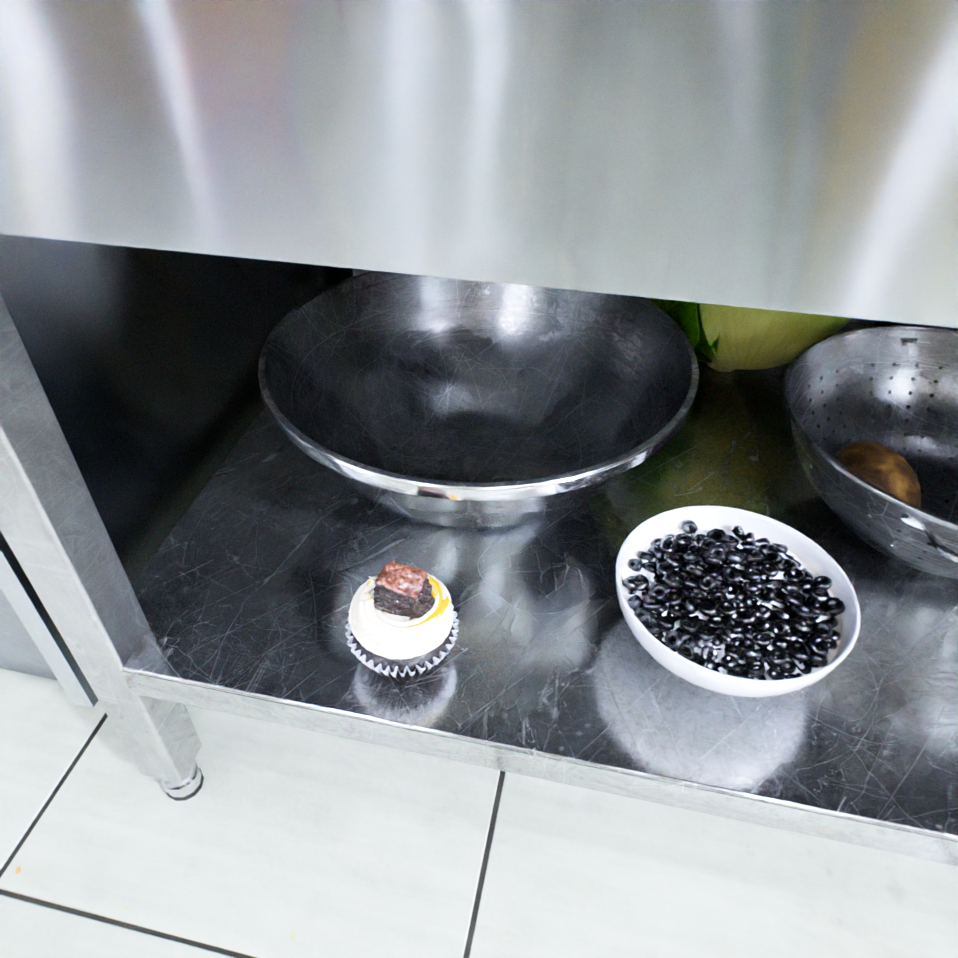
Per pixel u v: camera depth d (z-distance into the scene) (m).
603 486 0.560
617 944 0.596
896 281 0.247
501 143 0.246
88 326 0.540
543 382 0.759
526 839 0.659
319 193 0.271
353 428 0.700
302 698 0.518
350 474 0.511
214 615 0.574
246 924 0.607
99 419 0.566
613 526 0.648
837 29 0.206
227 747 0.727
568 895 0.624
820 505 0.668
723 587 0.524
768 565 0.534
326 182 0.268
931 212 0.231
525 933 0.602
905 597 0.587
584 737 0.495
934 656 0.544
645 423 0.644
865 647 0.550
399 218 0.271
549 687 0.525
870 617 0.572
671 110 0.228
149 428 0.631
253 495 0.680
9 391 0.398
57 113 0.273
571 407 0.735
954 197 0.226
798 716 0.507
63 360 0.520
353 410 0.712
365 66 0.239
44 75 0.265
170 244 0.299
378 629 0.488
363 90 0.244
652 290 0.267
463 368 0.776
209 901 0.621
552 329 0.758
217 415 0.739
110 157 0.280
